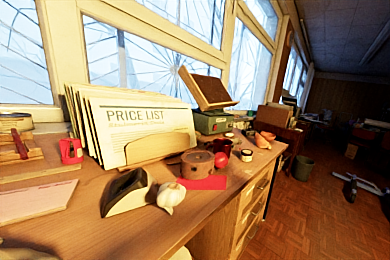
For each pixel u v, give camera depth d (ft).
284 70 9.203
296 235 3.433
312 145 12.334
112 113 1.277
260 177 2.371
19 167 1.117
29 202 0.841
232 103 3.169
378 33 8.874
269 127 6.281
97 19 2.183
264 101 8.678
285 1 6.650
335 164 8.781
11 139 1.387
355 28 8.822
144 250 0.740
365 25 8.360
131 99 1.501
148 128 1.528
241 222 2.116
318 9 7.791
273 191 4.949
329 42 11.206
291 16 7.747
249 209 2.303
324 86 19.913
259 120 6.437
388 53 11.131
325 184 6.120
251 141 2.933
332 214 4.385
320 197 5.129
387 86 16.751
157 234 0.828
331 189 5.812
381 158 10.251
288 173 6.124
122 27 2.411
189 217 0.974
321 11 7.903
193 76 2.708
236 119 5.394
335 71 18.538
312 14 8.297
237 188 1.373
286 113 5.788
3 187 0.930
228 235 2.034
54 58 1.911
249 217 2.428
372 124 10.526
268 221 3.677
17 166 1.123
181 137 1.785
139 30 2.604
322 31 9.859
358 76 17.896
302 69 15.399
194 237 2.474
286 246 3.120
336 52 12.770
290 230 3.538
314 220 4.007
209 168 1.328
